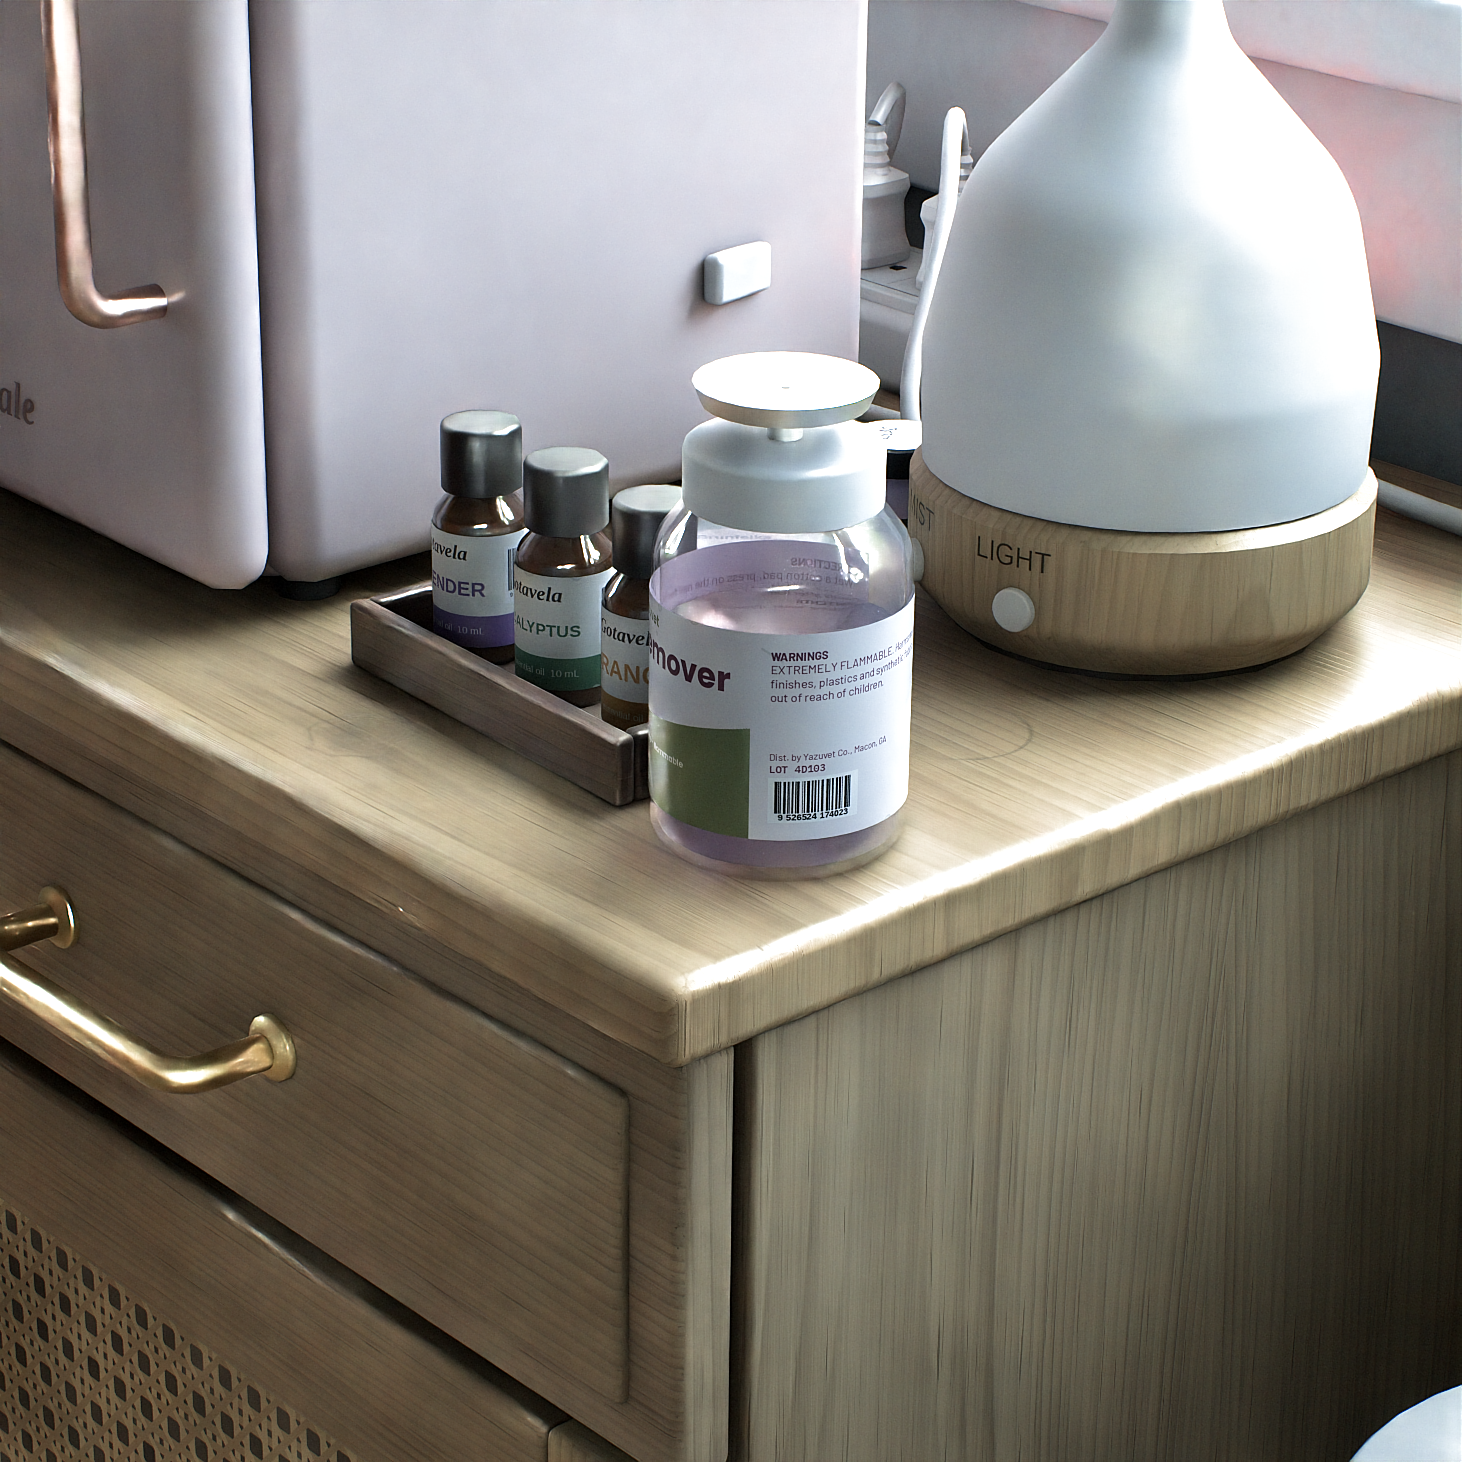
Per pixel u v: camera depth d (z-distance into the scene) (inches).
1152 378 36.55
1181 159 36.55
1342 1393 41.51
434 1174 35.94
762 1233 33.97
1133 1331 38.41
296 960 36.85
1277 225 36.60
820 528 32.59
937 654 38.76
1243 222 36.45
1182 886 36.66
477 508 37.27
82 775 39.38
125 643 38.77
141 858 38.65
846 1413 35.61
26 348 40.00
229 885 37.45
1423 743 38.15
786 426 32.32
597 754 35.11
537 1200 34.71
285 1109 37.75
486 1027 34.63
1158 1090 37.43
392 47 37.73
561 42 39.18
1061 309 36.72
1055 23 47.16
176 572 40.69
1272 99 37.37
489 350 39.79
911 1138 35.00
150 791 38.40
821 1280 34.74
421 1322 37.53
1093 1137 36.93
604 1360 34.55
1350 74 42.96
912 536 39.22
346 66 37.41
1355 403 37.62
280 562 39.18
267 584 40.39
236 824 36.38
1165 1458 39.52
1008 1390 37.26
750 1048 33.18
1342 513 37.99
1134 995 36.67
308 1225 38.23
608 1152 33.64
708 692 33.02
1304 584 37.73
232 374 37.66
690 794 33.54
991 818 35.01
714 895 33.41
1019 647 38.26
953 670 38.37
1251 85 37.18
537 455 36.34
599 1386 34.72
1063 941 35.65
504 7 38.53
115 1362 42.87
